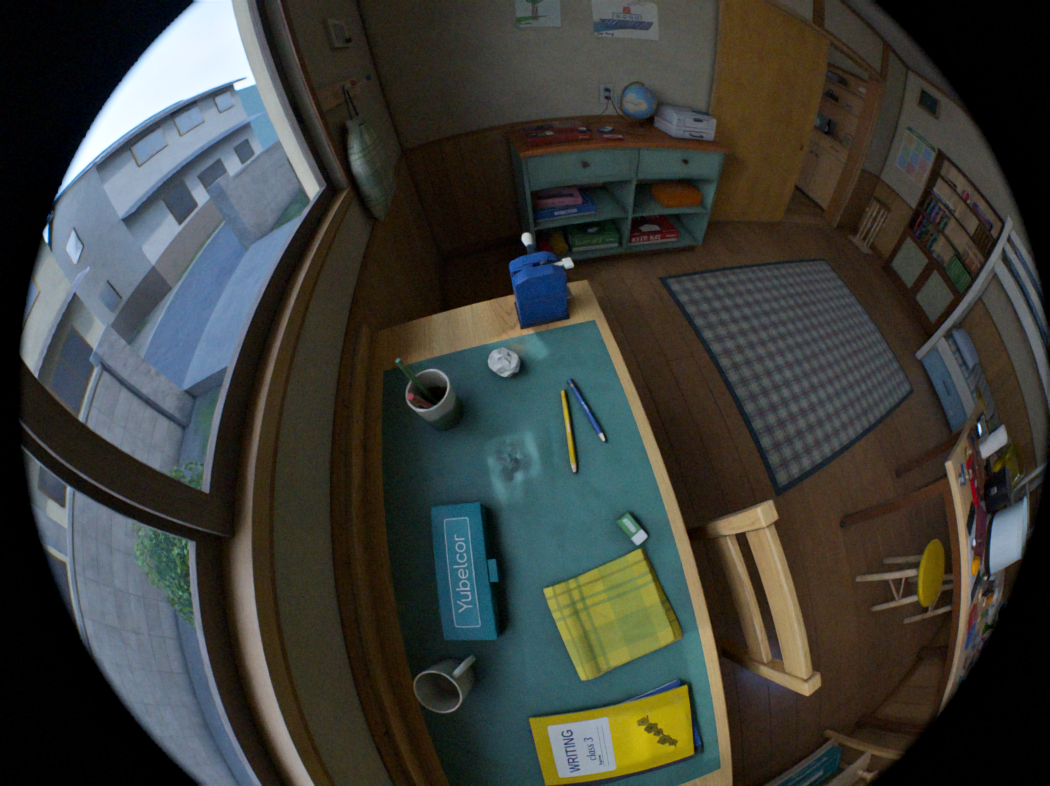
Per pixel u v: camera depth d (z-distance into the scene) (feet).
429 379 1.877
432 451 1.917
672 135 4.022
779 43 2.176
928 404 3.646
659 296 5.600
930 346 3.672
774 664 1.127
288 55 0.915
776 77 3.012
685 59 3.219
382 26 2.133
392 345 2.369
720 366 4.758
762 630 1.326
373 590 1.510
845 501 3.354
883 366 4.327
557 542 1.601
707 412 4.427
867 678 1.522
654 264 6.046
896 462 3.357
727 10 1.892
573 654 1.260
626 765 0.838
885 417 3.809
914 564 2.259
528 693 1.188
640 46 3.080
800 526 3.372
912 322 4.821
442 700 1.073
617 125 4.385
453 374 2.176
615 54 3.262
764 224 6.798
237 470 0.981
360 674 1.063
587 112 4.324
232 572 0.757
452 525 1.582
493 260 6.486
